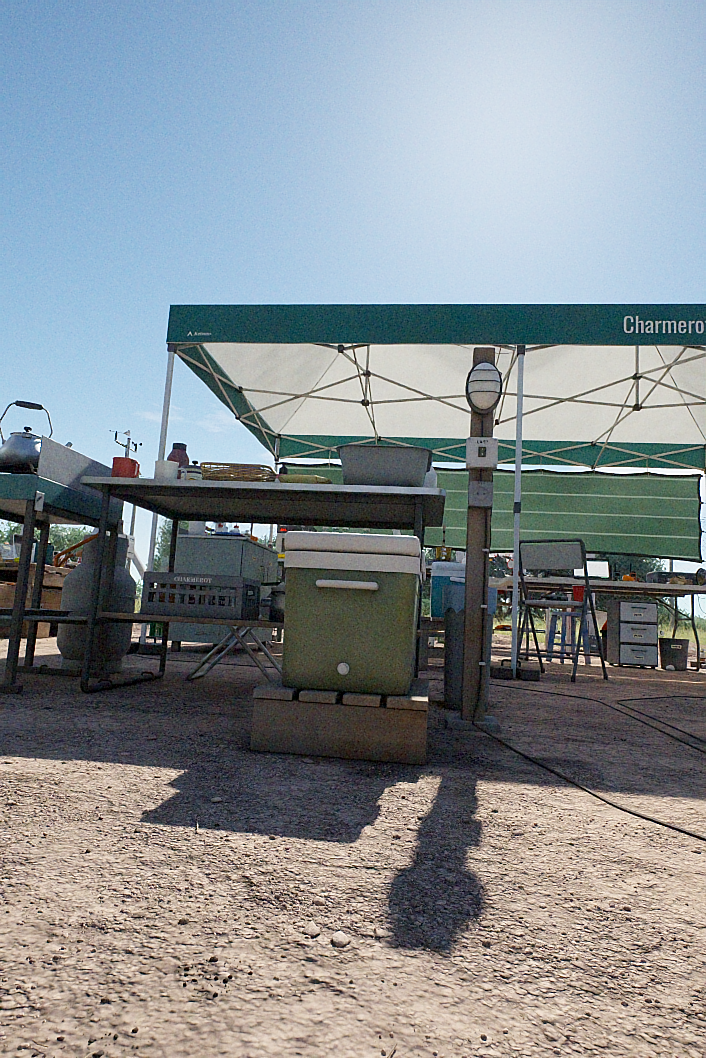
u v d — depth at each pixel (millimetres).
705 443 6708
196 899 663
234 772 1193
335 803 1033
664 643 5735
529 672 3636
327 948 581
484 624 1861
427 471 2387
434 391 6434
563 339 3963
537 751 1565
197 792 1050
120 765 1196
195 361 4722
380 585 1435
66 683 2337
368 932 615
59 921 601
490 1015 495
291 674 1437
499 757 1471
